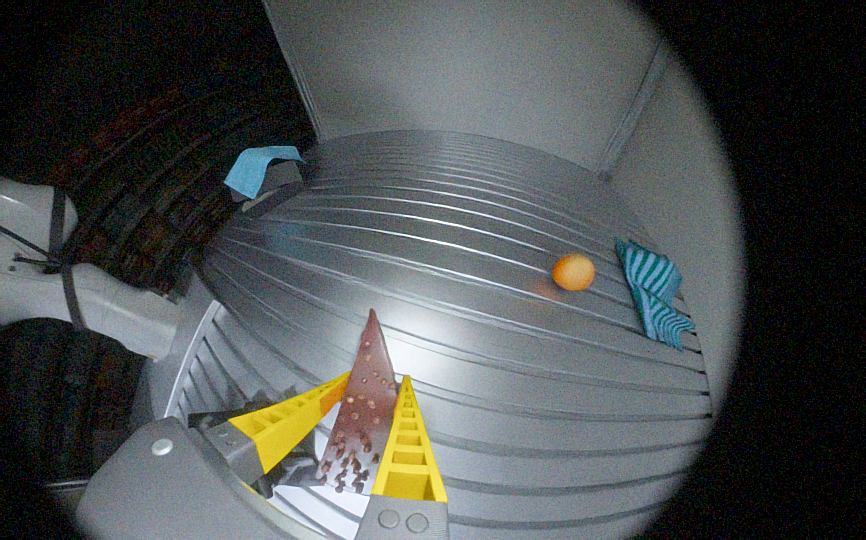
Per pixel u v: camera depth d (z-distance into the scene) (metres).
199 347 0.182
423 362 0.124
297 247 0.240
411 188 0.258
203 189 1.346
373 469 0.056
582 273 0.078
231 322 0.194
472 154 0.304
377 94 0.410
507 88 0.204
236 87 1.056
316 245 0.249
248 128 1.530
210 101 0.970
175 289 0.279
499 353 0.107
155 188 0.932
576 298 0.096
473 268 0.157
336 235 0.232
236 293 0.223
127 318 0.105
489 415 0.081
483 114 0.320
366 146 0.449
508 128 0.309
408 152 0.356
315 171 0.409
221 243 0.341
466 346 0.120
